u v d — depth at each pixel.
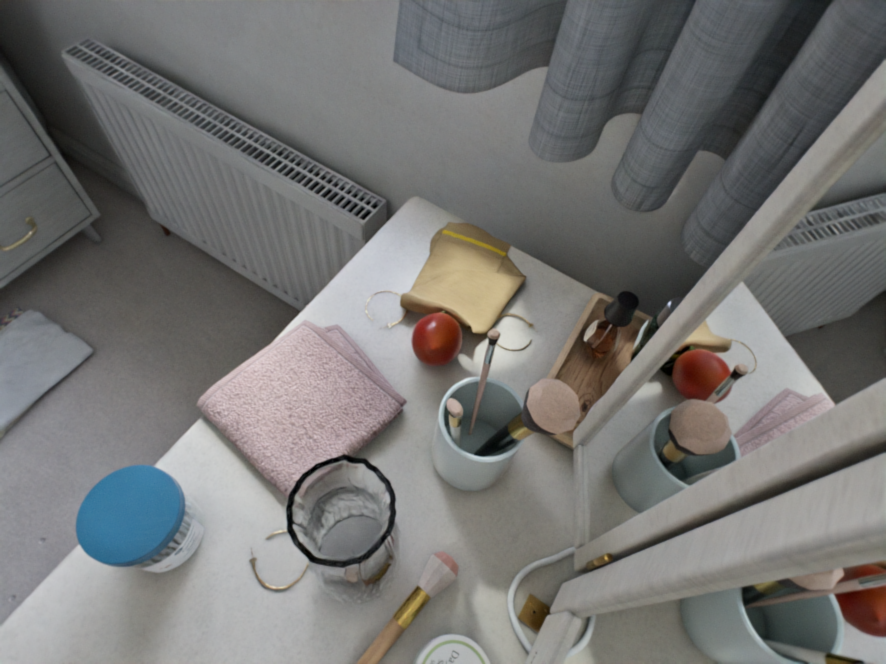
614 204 0.733
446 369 0.619
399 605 0.496
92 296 1.506
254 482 0.541
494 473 0.504
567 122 0.458
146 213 1.662
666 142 0.412
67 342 1.405
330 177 0.974
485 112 0.741
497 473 0.511
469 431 0.567
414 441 0.574
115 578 0.491
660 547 0.302
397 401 0.570
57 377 1.359
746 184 0.381
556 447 0.582
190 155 1.097
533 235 0.862
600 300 0.665
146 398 1.371
